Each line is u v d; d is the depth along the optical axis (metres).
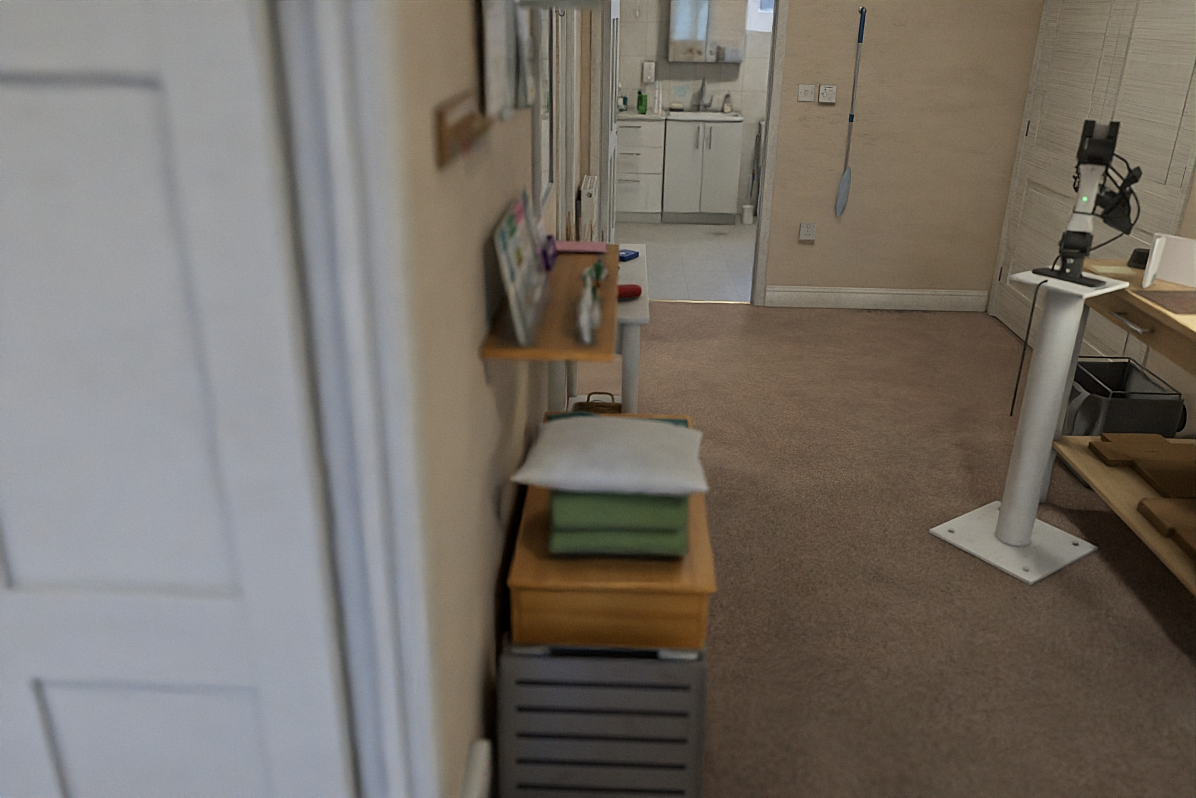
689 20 7.234
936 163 5.228
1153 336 2.657
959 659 2.563
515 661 1.830
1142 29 3.954
